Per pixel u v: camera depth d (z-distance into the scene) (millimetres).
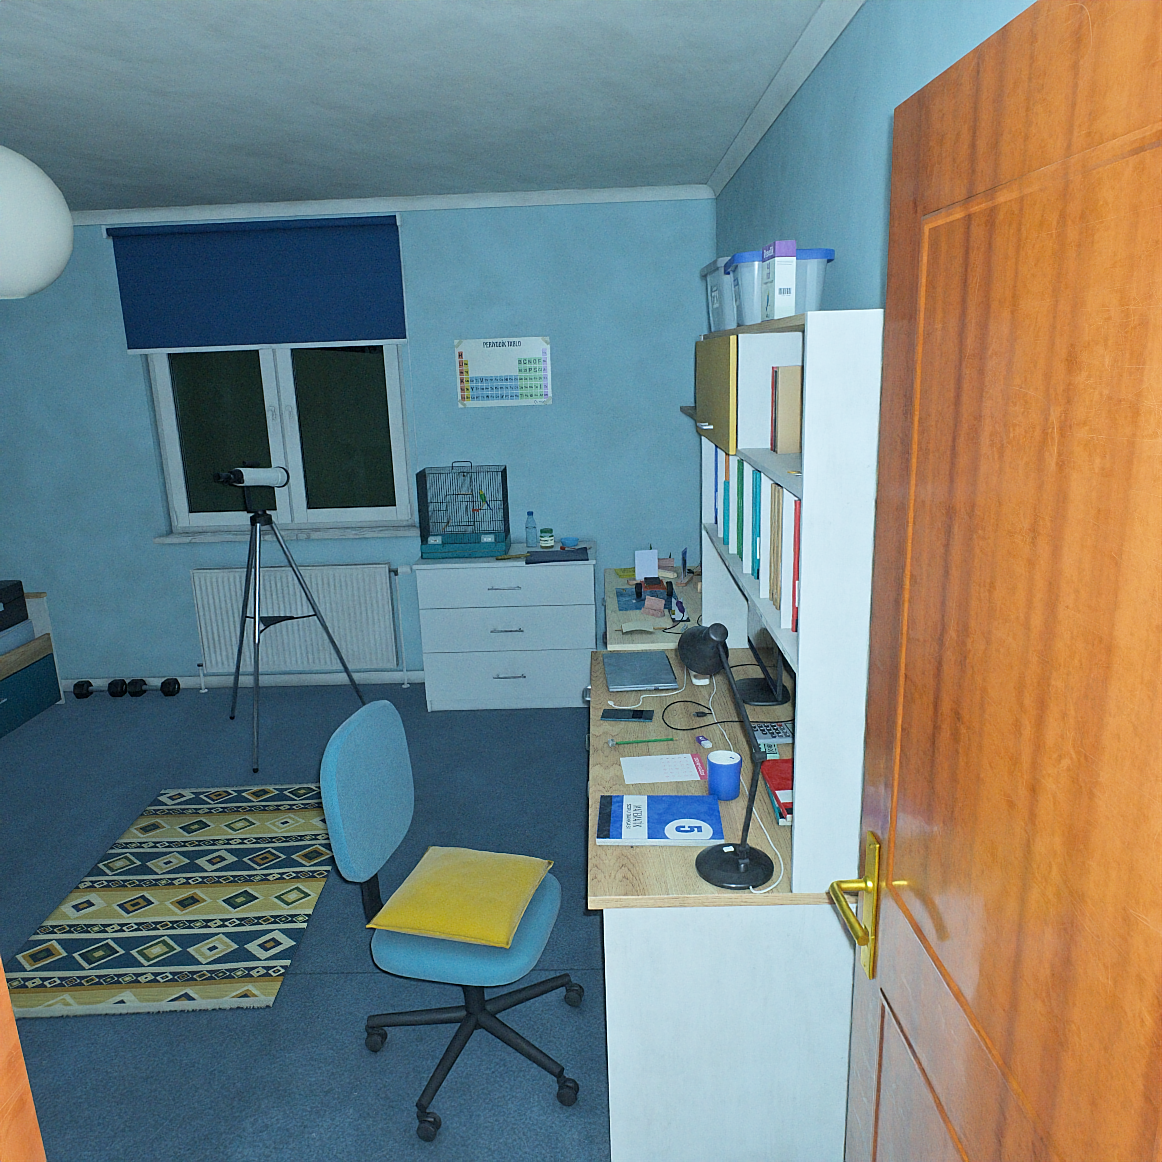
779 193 2945
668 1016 1788
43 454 4799
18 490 4849
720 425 2400
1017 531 816
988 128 840
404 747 2378
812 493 1528
